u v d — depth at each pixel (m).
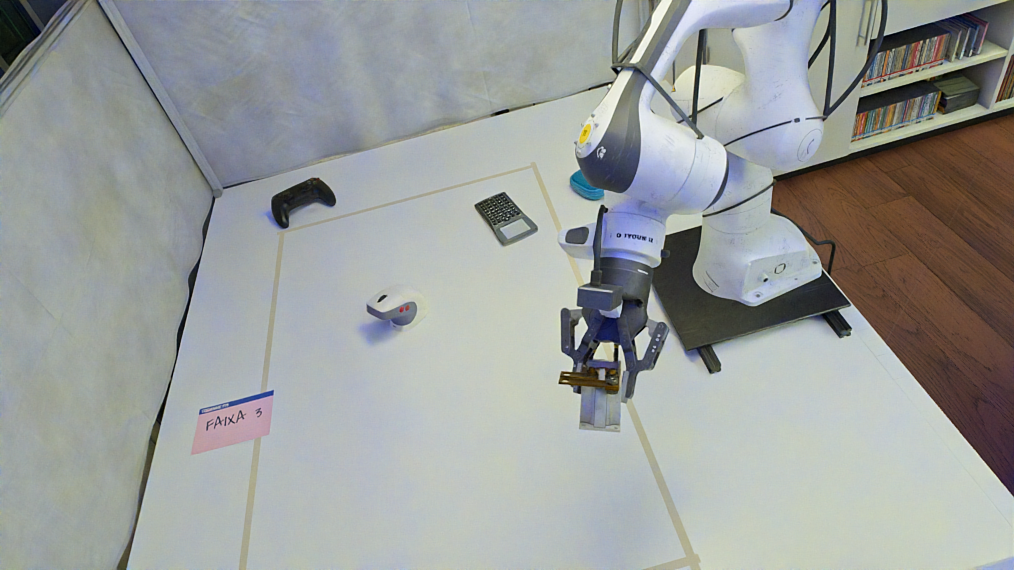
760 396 1.079
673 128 0.741
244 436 1.221
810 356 1.116
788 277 1.201
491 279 1.399
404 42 1.711
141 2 1.540
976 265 2.208
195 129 1.759
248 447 1.202
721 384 1.109
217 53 1.637
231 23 1.598
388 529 1.035
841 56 2.295
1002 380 1.899
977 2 2.268
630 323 0.818
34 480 0.945
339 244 1.587
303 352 1.349
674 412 1.088
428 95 1.825
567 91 1.877
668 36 0.710
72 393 1.078
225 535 1.082
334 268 1.525
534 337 1.261
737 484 0.981
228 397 1.299
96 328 1.174
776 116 0.927
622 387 0.802
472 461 1.094
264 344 1.388
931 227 2.366
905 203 2.476
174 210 1.591
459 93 1.827
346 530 1.047
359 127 1.830
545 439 1.097
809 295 1.175
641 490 1.003
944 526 0.886
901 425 0.999
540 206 1.546
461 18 1.696
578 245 0.847
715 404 1.084
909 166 2.617
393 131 1.873
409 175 1.745
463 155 1.765
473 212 1.578
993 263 2.202
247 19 1.603
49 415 1.013
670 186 0.746
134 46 1.568
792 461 0.991
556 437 1.096
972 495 0.908
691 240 1.331
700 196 0.758
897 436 0.988
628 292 0.807
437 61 1.762
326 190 1.698
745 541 0.921
